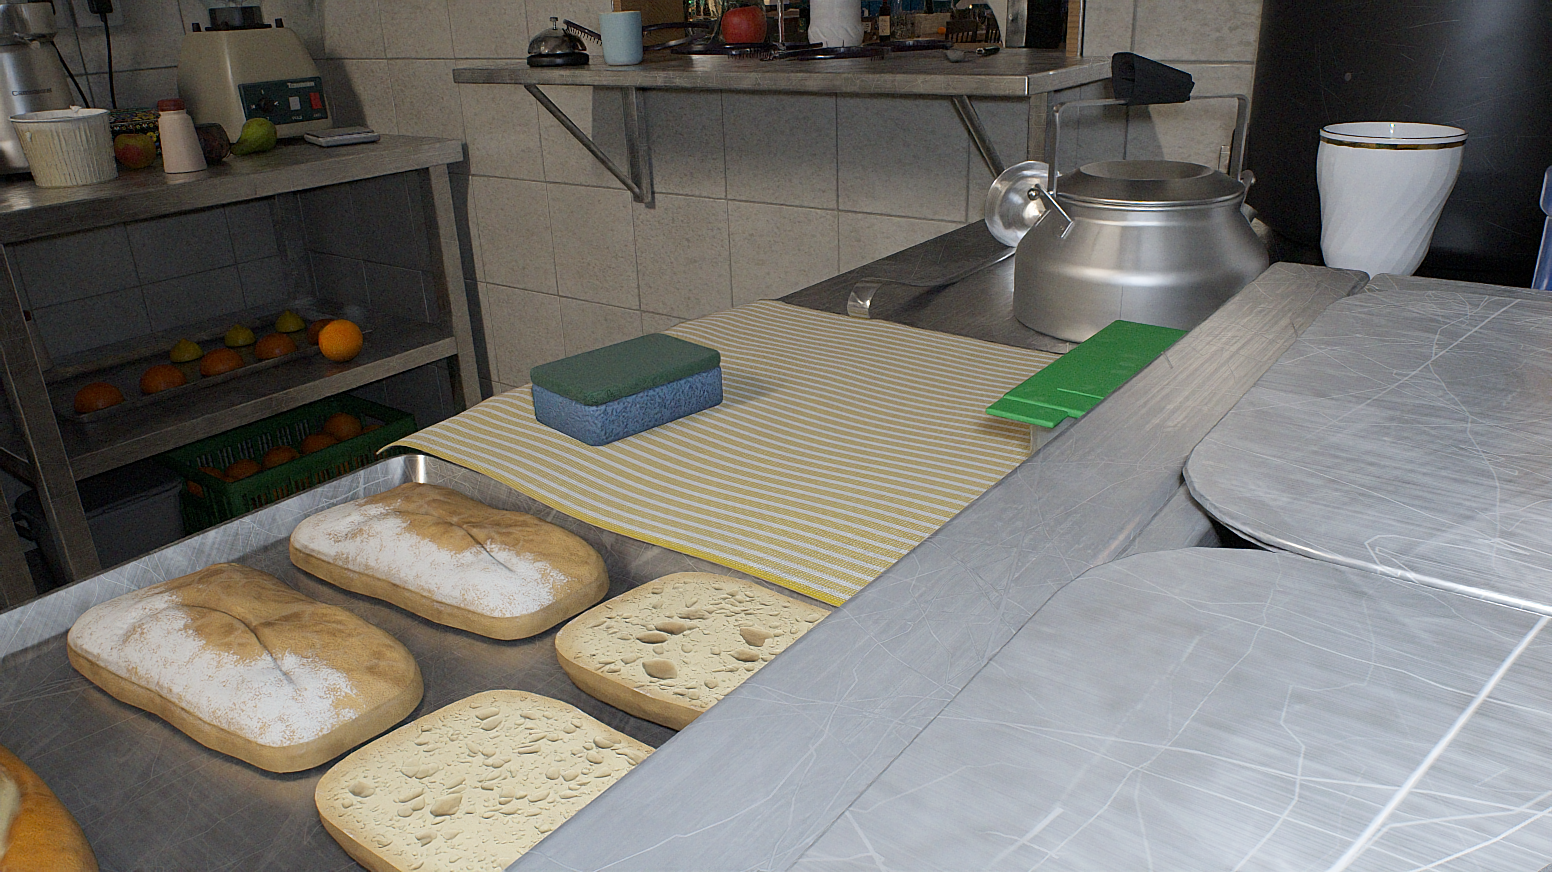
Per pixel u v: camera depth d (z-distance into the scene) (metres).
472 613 0.451
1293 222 0.876
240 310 2.319
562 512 0.530
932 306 0.824
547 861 0.111
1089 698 0.126
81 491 1.832
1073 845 0.104
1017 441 0.575
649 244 1.788
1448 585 0.146
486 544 0.478
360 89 2.122
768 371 0.696
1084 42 1.261
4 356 1.475
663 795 0.120
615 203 1.805
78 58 2.012
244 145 1.862
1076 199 0.720
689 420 0.622
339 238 2.338
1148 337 0.517
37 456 1.532
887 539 0.479
